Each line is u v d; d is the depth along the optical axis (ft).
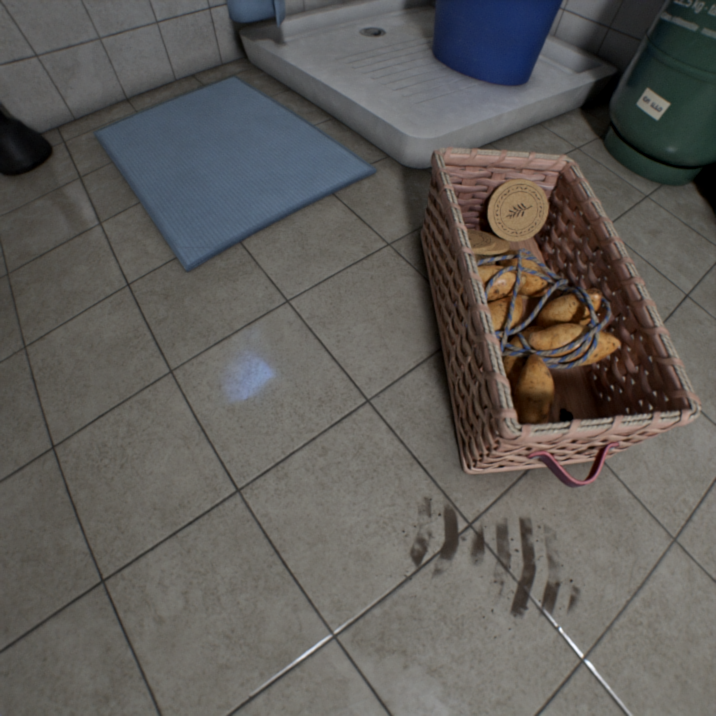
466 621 1.293
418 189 2.387
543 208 1.892
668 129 2.217
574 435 1.102
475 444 1.414
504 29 2.561
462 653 1.240
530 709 1.149
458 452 1.602
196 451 1.586
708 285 2.089
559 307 1.648
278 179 2.383
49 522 1.413
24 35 2.377
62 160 2.616
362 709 1.154
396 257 2.103
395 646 1.254
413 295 1.982
